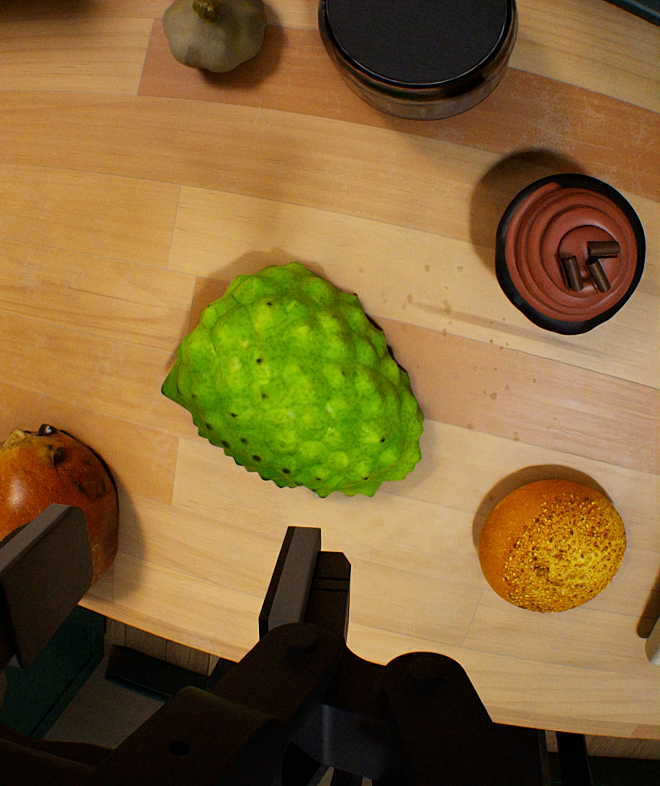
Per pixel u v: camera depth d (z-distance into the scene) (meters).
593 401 0.280
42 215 0.308
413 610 0.326
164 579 0.352
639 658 0.310
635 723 0.322
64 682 1.243
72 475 0.310
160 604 0.358
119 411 0.328
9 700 0.991
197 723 0.063
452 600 0.320
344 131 0.270
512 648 0.322
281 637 0.088
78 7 0.274
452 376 0.290
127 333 0.316
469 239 0.273
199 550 0.342
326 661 0.082
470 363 0.287
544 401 0.284
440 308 0.283
